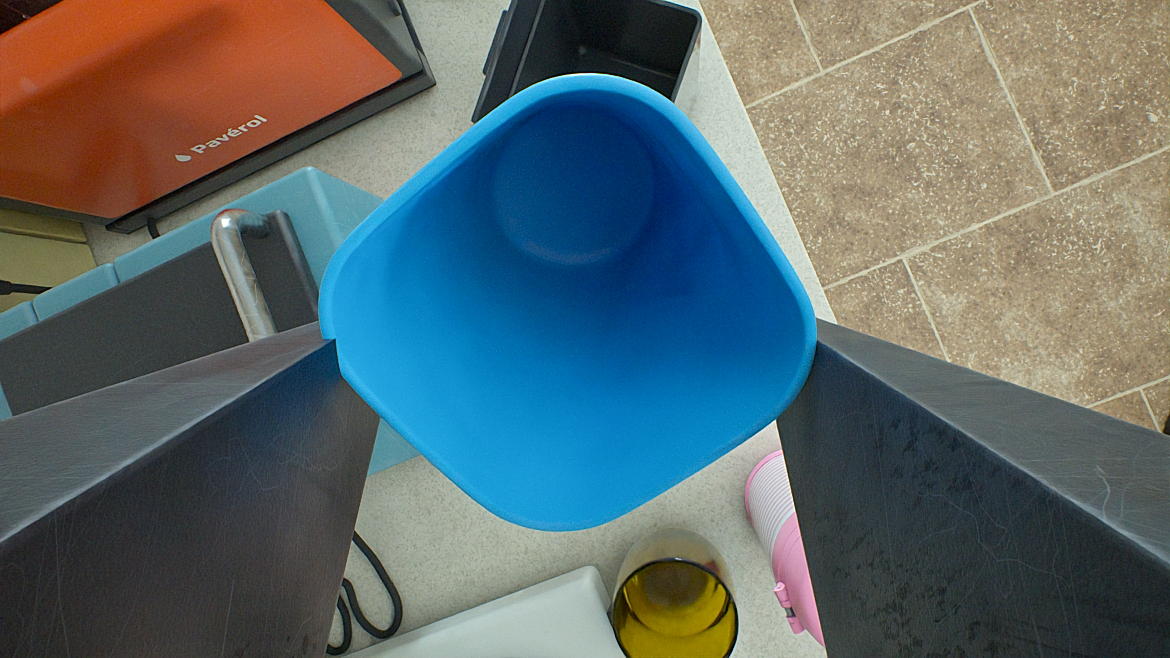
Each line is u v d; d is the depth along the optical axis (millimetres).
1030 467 54
